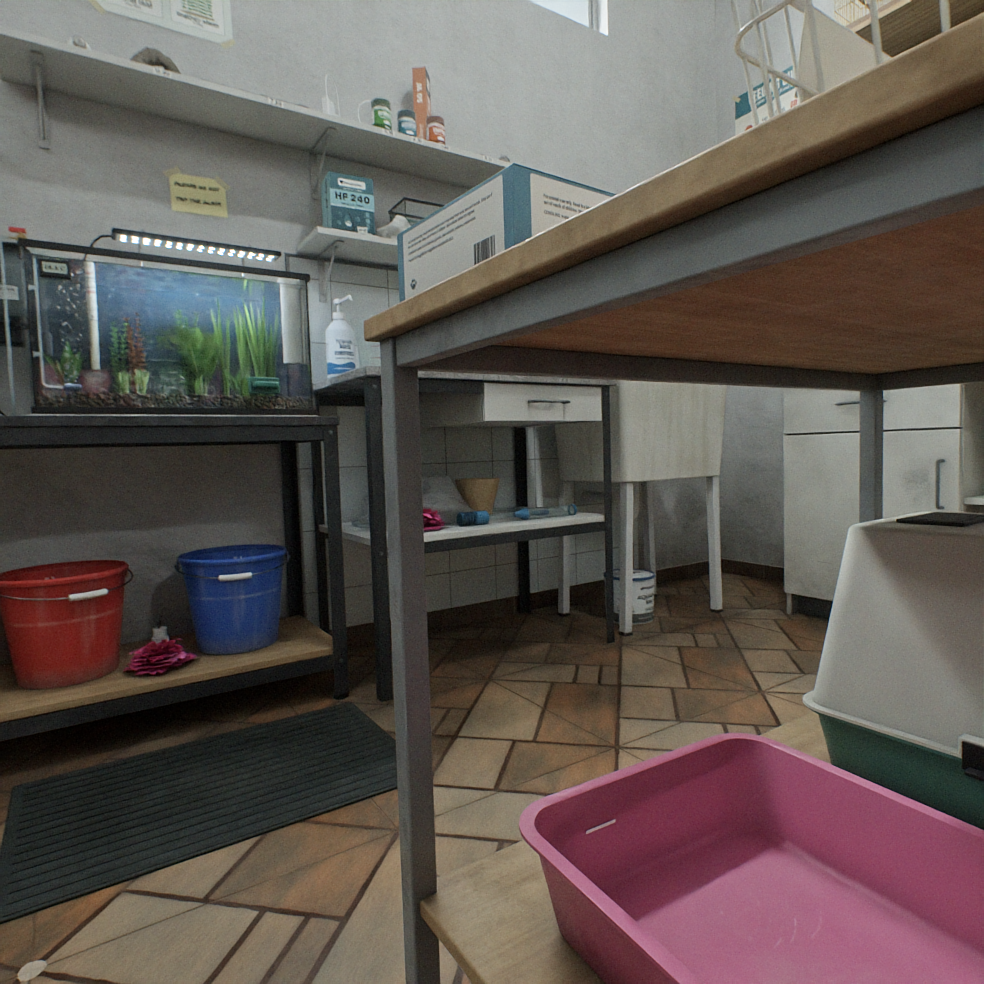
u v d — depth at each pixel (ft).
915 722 2.544
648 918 2.069
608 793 2.274
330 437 5.364
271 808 3.784
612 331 2.120
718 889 2.193
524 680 5.804
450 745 4.566
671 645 6.687
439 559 7.550
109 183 5.634
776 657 6.218
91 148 5.553
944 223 1.145
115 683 4.729
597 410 6.613
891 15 7.027
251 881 3.166
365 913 2.922
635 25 9.022
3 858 3.385
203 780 4.142
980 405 6.318
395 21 7.050
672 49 9.444
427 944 2.227
